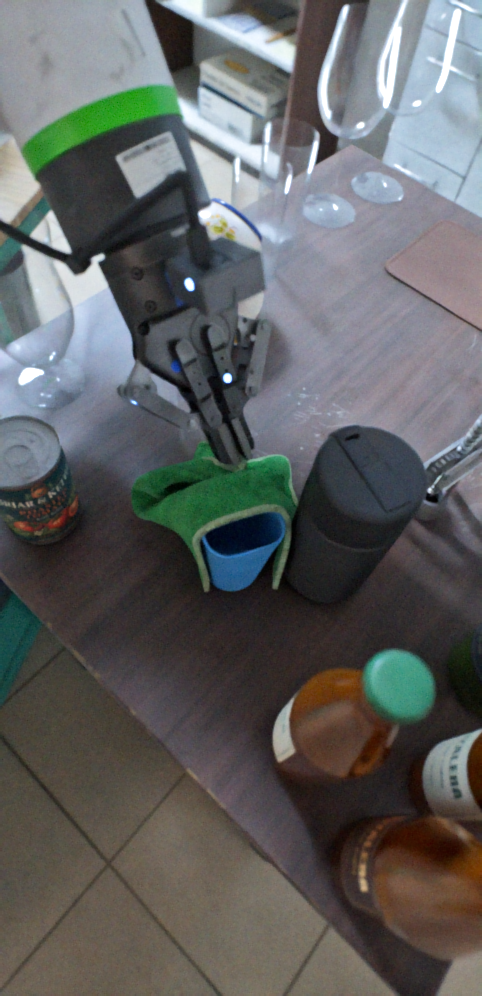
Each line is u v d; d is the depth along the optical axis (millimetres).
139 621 467
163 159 321
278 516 421
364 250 754
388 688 234
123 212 295
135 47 302
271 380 618
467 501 562
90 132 303
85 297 1897
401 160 1882
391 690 233
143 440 560
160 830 1140
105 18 290
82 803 1150
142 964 1031
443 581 514
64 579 479
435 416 616
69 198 326
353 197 815
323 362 640
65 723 1223
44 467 420
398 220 797
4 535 494
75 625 460
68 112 299
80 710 1239
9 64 295
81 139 305
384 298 708
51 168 320
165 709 434
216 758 420
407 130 1808
